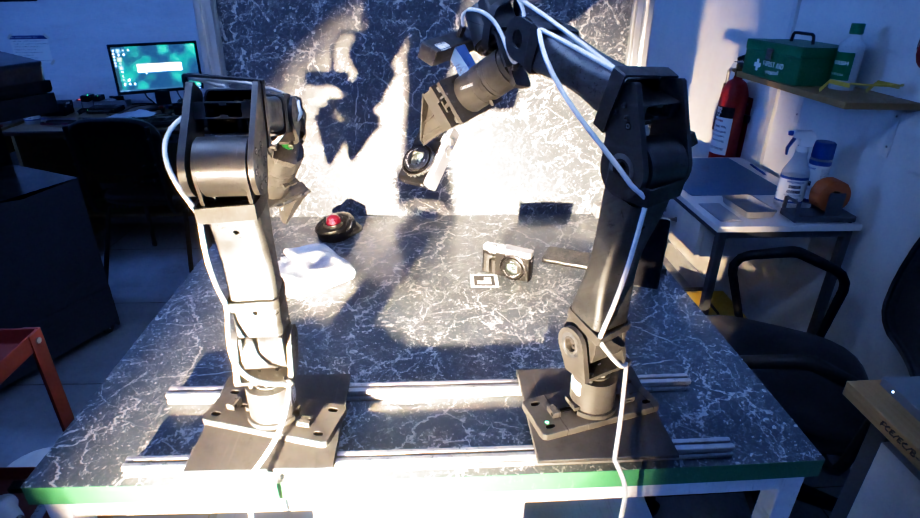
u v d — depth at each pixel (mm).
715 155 2364
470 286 1178
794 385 1370
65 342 2168
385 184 1493
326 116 1408
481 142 1459
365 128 1426
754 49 1884
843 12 1760
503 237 1408
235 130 687
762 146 2195
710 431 798
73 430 783
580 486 742
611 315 674
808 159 1946
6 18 2954
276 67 1350
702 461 747
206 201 595
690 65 2815
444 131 939
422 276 1216
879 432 958
